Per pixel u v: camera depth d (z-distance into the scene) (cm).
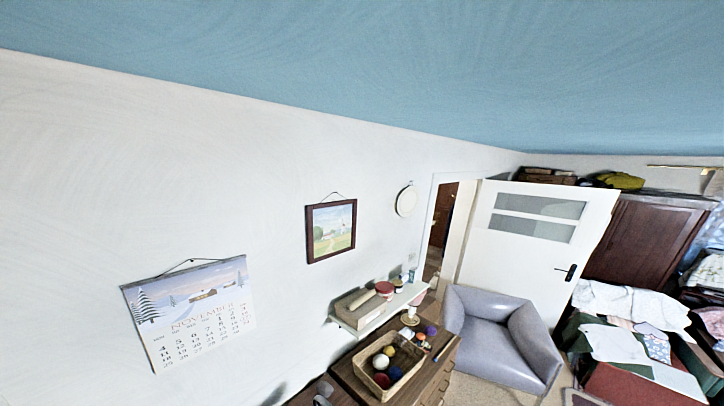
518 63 31.1
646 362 160.9
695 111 53.0
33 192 40.1
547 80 37.0
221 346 74.5
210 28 25.3
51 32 27.6
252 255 73.0
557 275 198.4
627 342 170.8
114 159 45.8
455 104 55.2
